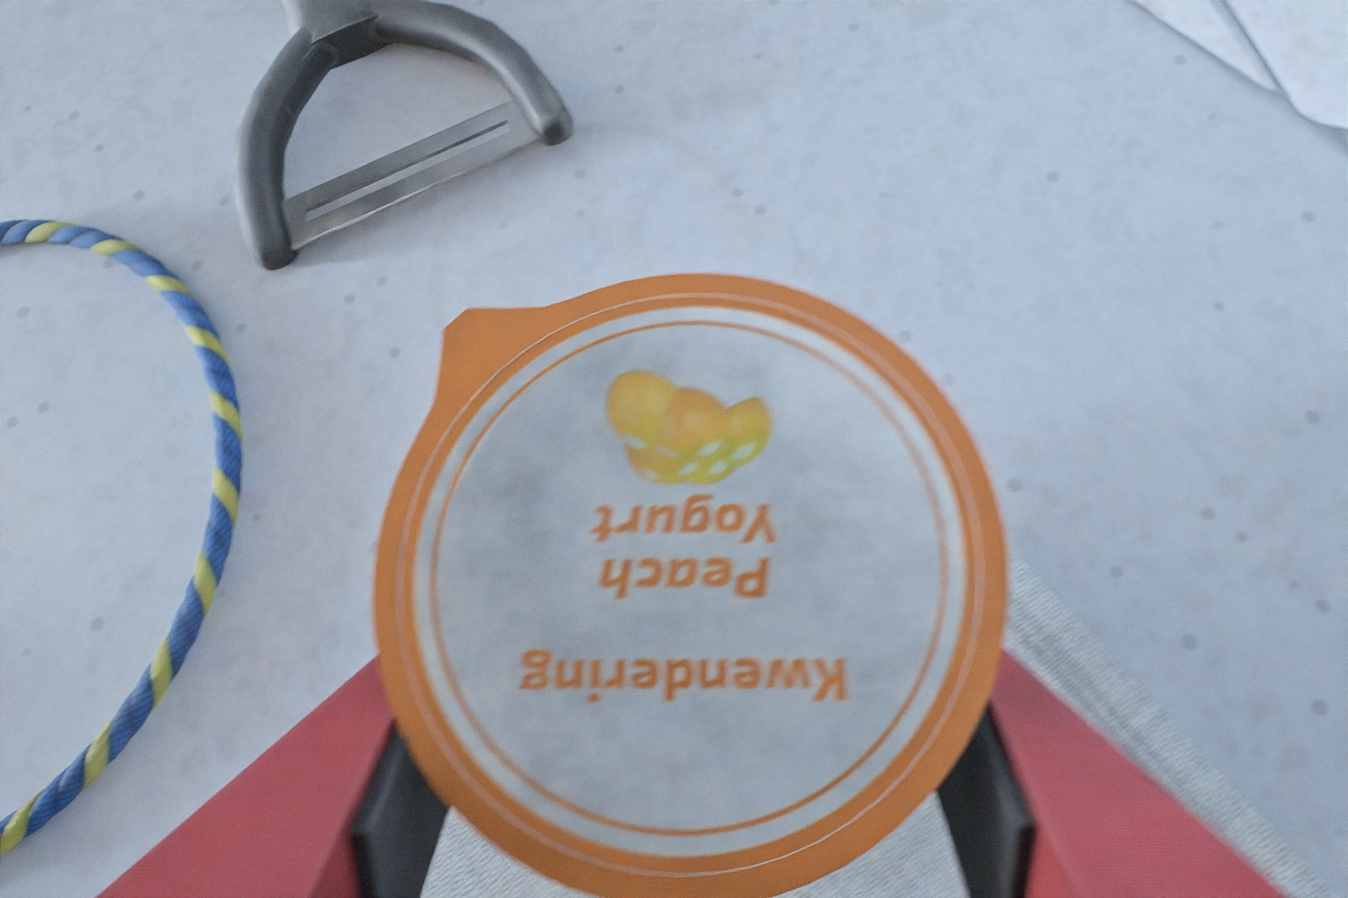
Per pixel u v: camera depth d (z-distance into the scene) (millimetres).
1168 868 85
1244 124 201
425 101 222
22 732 179
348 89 225
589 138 214
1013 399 184
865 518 107
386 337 201
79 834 171
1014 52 212
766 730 100
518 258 205
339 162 218
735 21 222
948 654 101
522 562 108
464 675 104
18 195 223
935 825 157
